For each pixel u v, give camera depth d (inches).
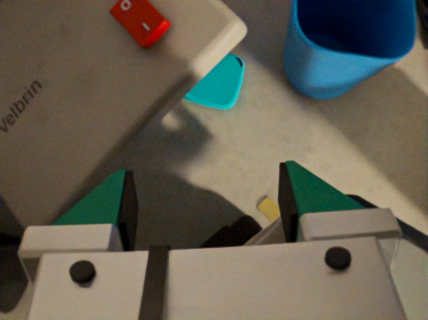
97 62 8.93
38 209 9.52
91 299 4.05
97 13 8.86
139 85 8.76
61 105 9.19
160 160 12.67
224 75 12.71
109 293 4.11
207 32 8.38
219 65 12.75
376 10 10.90
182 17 8.46
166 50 8.58
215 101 12.61
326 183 5.84
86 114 9.07
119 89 8.87
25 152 9.49
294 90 12.96
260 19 13.25
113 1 8.76
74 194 9.32
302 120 12.84
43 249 4.89
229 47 8.81
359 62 9.24
